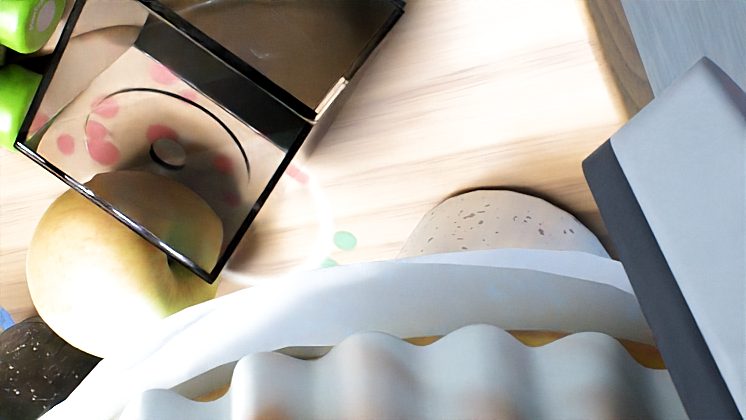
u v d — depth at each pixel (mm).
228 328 67
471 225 440
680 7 536
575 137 440
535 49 428
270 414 58
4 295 584
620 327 65
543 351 61
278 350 62
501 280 65
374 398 57
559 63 428
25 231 557
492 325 60
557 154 446
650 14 501
